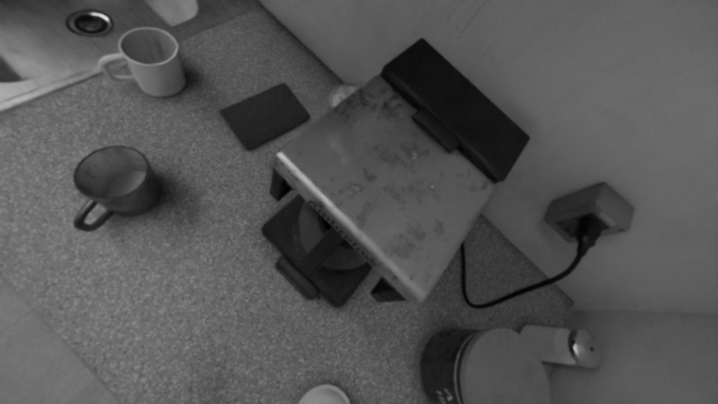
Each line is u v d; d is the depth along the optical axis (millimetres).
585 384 609
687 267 516
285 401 483
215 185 579
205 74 663
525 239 711
